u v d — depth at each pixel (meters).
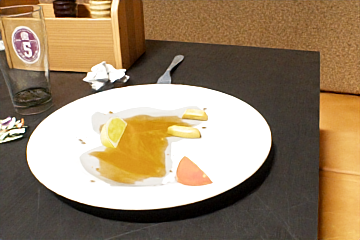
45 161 0.400
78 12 0.804
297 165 0.420
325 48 1.255
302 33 1.258
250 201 0.368
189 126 0.493
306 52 0.787
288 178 0.399
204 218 0.349
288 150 0.449
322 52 1.264
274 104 0.564
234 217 0.349
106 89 0.629
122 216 0.354
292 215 0.348
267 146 0.408
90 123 0.498
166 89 0.565
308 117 0.523
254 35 1.315
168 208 0.363
